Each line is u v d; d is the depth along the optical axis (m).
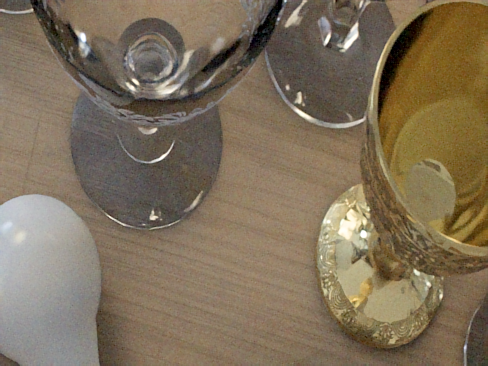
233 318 0.521
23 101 0.546
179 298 0.524
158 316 0.523
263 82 0.542
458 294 0.518
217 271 0.526
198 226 0.530
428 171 0.449
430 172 0.449
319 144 0.535
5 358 0.523
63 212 0.485
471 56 0.411
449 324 0.516
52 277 0.471
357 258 0.509
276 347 0.518
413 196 0.448
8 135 0.543
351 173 0.532
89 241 0.487
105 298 0.526
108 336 0.522
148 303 0.524
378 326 0.509
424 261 0.396
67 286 0.474
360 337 0.512
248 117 0.539
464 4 0.385
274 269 0.525
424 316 0.510
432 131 0.444
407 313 0.508
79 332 0.484
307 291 0.522
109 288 0.527
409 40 0.398
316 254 0.522
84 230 0.488
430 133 0.445
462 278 0.520
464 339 0.514
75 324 0.481
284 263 0.525
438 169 0.448
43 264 0.471
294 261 0.525
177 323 0.522
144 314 0.524
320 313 0.520
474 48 0.407
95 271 0.486
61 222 0.480
